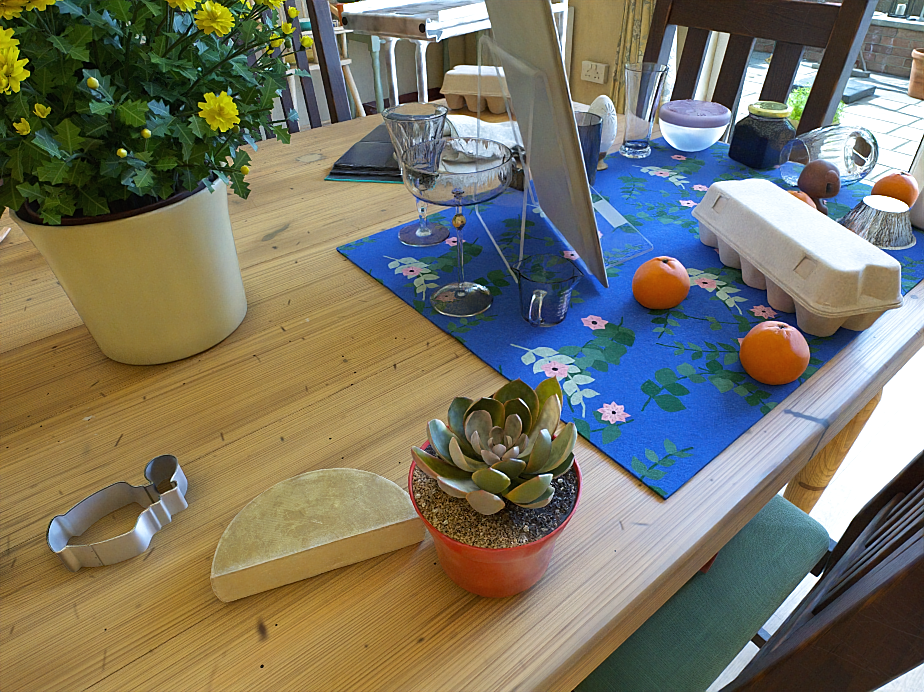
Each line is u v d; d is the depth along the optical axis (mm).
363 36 2780
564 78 499
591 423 487
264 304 655
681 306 622
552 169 663
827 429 487
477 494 291
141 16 406
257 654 343
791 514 749
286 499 400
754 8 1035
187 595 375
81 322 638
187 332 561
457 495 303
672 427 480
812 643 305
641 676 594
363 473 421
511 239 756
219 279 568
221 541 374
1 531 417
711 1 1096
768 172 924
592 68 2802
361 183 937
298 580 380
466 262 711
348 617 361
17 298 685
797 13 979
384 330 608
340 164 973
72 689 328
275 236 793
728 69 1110
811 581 1168
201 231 526
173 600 372
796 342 493
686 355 555
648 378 530
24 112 344
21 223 472
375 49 2761
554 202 721
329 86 1197
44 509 433
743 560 695
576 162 559
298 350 585
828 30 946
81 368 571
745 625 638
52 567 393
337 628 356
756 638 912
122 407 523
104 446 485
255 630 355
